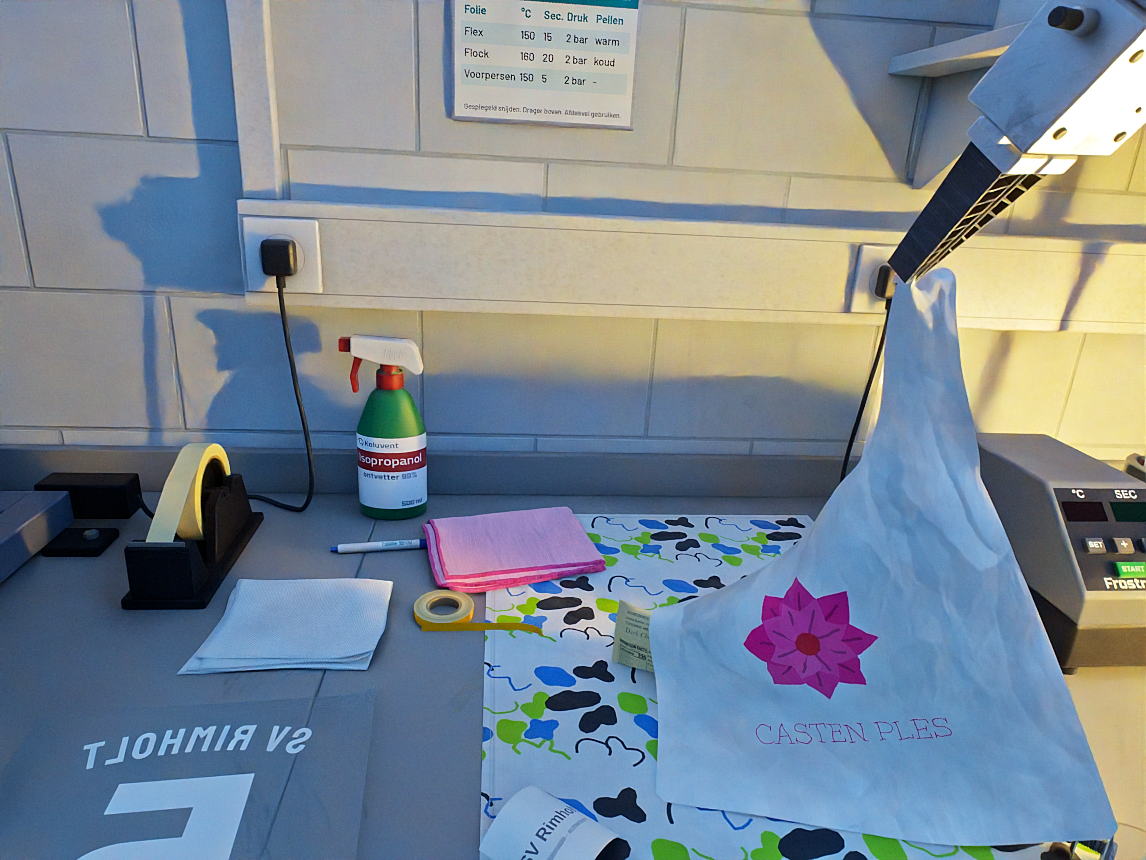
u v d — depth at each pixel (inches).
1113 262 37.95
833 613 21.04
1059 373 42.09
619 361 39.46
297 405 38.65
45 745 22.09
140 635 27.31
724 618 23.64
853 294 36.98
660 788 21.59
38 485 33.61
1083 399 42.79
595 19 33.73
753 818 20.85
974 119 32.86
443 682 25.70
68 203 34.46
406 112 34.49
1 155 33.55
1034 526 28.81
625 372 39.70
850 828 20.62
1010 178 15.91
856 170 37.27
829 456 42.10
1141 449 44.27
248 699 24.41
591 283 35.85
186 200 34.88
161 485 38.52
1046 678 19.74
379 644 27.53
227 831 19.61
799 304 37.16
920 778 21.39
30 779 20.88
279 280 33.39
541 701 24.97
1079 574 26.76
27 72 32.57
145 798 20.47
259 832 19.64
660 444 41.29
